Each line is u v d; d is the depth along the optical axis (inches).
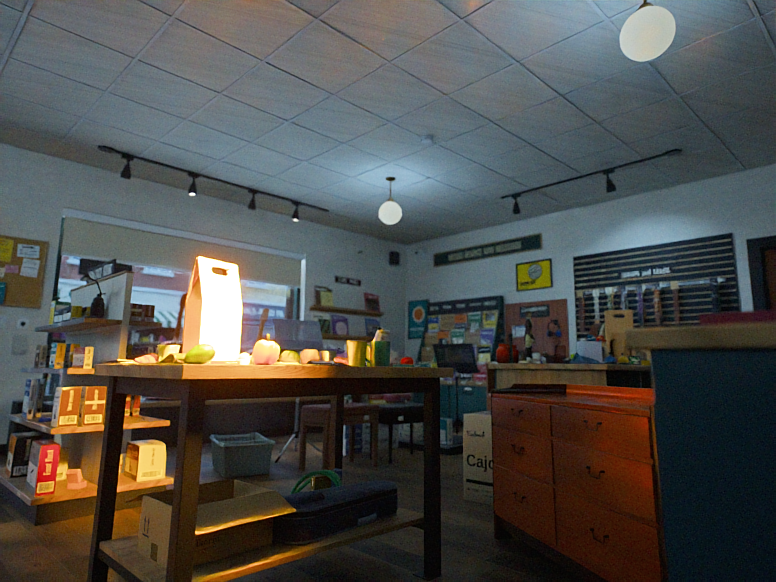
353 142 193.30
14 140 197.32
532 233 284.07
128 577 62.23
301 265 291.83
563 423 79.15
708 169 216.48
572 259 265.71
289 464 170.96
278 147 198.74
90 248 218.01
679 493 29.35
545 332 270.54
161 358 68.11
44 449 109.29
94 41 136.58
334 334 297.09
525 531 88.47
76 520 108.81
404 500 125.93
